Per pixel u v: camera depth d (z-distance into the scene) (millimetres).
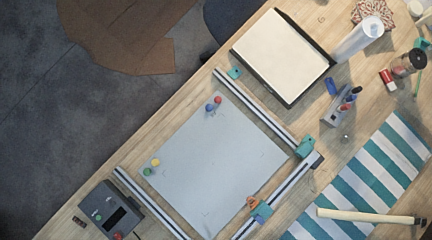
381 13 838
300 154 766
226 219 799
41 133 1587
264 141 820
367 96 853
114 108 1603
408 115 848
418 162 833
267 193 812
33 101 1605
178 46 1639
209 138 820
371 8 839
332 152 836
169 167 812
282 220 817
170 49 1633
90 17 1650
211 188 807
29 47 1636
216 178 809
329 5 880
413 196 824
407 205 821
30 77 1619
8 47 1637
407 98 853
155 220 804
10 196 1551
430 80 859
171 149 817
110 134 1588
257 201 760
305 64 845
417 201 822
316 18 876
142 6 1657
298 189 825
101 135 1588
